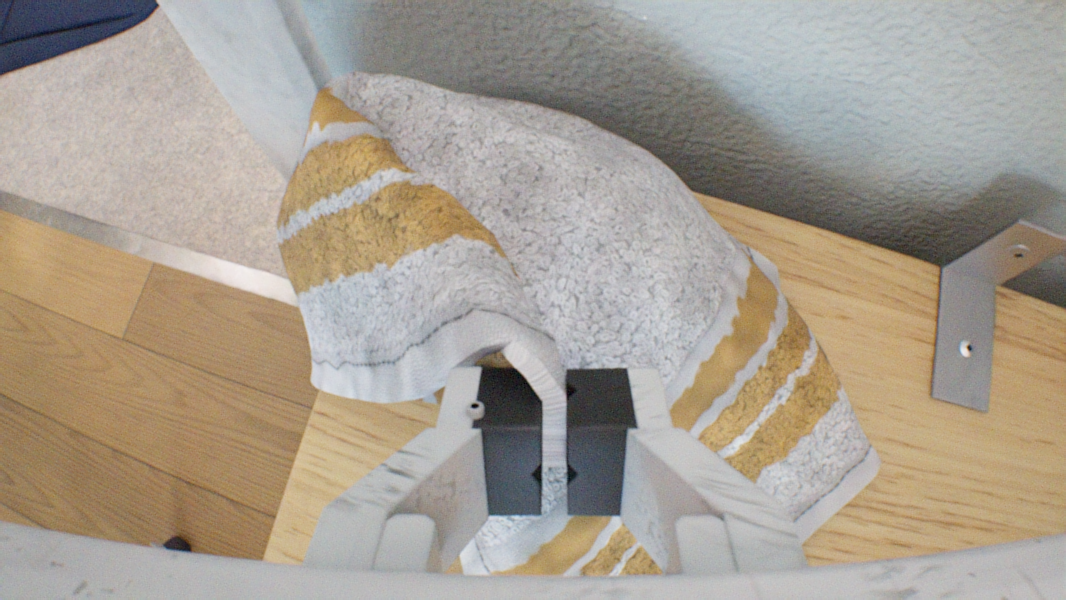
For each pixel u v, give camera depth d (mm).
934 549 180
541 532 140
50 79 1182
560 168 143
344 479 187
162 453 953
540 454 89
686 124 211
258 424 972
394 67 226
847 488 178
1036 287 231
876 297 206
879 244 244
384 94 154
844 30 150
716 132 210
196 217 1080
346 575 55
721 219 214
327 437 190
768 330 165
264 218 1079
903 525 182
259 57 212
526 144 145
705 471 77
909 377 197
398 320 127
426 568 64
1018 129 157
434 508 80
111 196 1093
